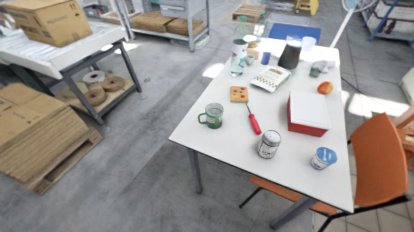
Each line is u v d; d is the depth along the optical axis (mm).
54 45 1258
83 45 1239
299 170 618
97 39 1316
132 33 3134
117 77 1846
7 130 1117
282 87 952
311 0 3820
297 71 1060
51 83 1786
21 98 1340
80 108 1597
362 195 655
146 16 3073
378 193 592
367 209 630
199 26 2858
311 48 1210
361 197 653
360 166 750
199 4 2655
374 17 3089
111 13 3334
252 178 906
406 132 1251
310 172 612
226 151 677
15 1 1207
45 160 1279
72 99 1683
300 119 686
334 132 733
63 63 1159
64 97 1707
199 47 2877
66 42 1271
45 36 1225
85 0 3122
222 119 739
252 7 4013
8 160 1082
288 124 748
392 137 655
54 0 1208
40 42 1317
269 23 2053
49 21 1148
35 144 1191
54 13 1159
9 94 1377
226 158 656
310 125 674
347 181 588
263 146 601
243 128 756
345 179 593
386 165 626
